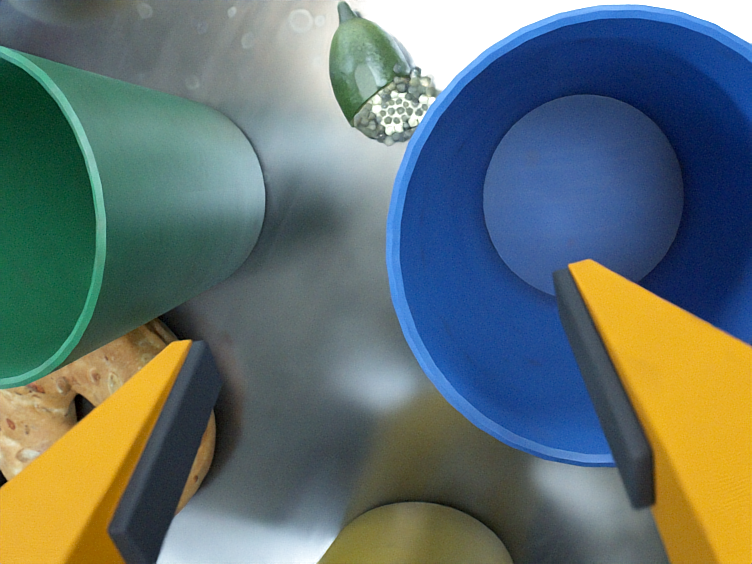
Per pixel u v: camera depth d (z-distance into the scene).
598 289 0.069
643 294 0.065
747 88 0.108
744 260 0.125
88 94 0.141
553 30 0.107
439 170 0.130
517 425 0.103
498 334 0.139
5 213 0.186
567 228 0.188
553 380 0.126
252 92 0.222
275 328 0.210
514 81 0.136
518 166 0.194
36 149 0.197
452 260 0.144
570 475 0.180
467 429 0.190
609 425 0.053
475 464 0.188
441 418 0.193
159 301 0.155
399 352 0.199
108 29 0.240
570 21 0.106
